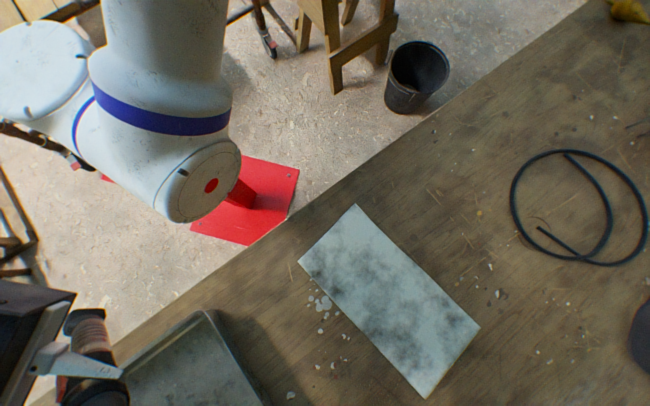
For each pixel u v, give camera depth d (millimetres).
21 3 761
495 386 376
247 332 388
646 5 516
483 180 439
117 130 278
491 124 461
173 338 381
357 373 378
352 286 400
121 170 318
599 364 384
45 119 323
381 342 385
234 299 397
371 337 386
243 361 365
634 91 477
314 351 383
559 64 487
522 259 413
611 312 399
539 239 420
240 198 1078
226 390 370
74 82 320
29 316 148
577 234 422
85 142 323
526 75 481
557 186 439
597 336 391
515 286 405
